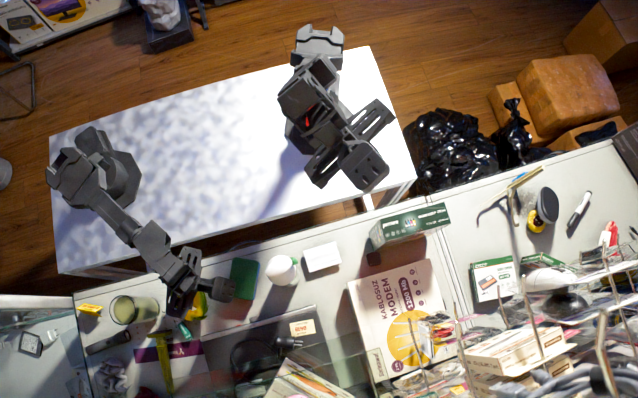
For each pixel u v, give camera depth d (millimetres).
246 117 1164
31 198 1981
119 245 1065
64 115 2113
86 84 2164
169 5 1916
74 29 2179
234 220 1086
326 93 477
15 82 2180
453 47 2227
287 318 844
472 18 2289
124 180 1083
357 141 482
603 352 158
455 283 926
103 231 1075
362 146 458
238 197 1102
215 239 1934
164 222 1083
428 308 842
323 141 488
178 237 1073
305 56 670
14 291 1845
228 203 1098
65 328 1140
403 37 2238
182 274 682
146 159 1130
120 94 2142
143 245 664
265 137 1148
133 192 1095
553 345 400
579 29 2072
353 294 850
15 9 1898
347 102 1177
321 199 1102
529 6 2333
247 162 1128
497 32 2266
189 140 1145
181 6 2153
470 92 2149
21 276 1868
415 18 2277
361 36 2236
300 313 845
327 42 720
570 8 2343
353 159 460
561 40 2267
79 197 698
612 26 1834
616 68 2134
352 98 1181
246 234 1942
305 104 461
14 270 1875
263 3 2300
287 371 587
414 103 2126
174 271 654
